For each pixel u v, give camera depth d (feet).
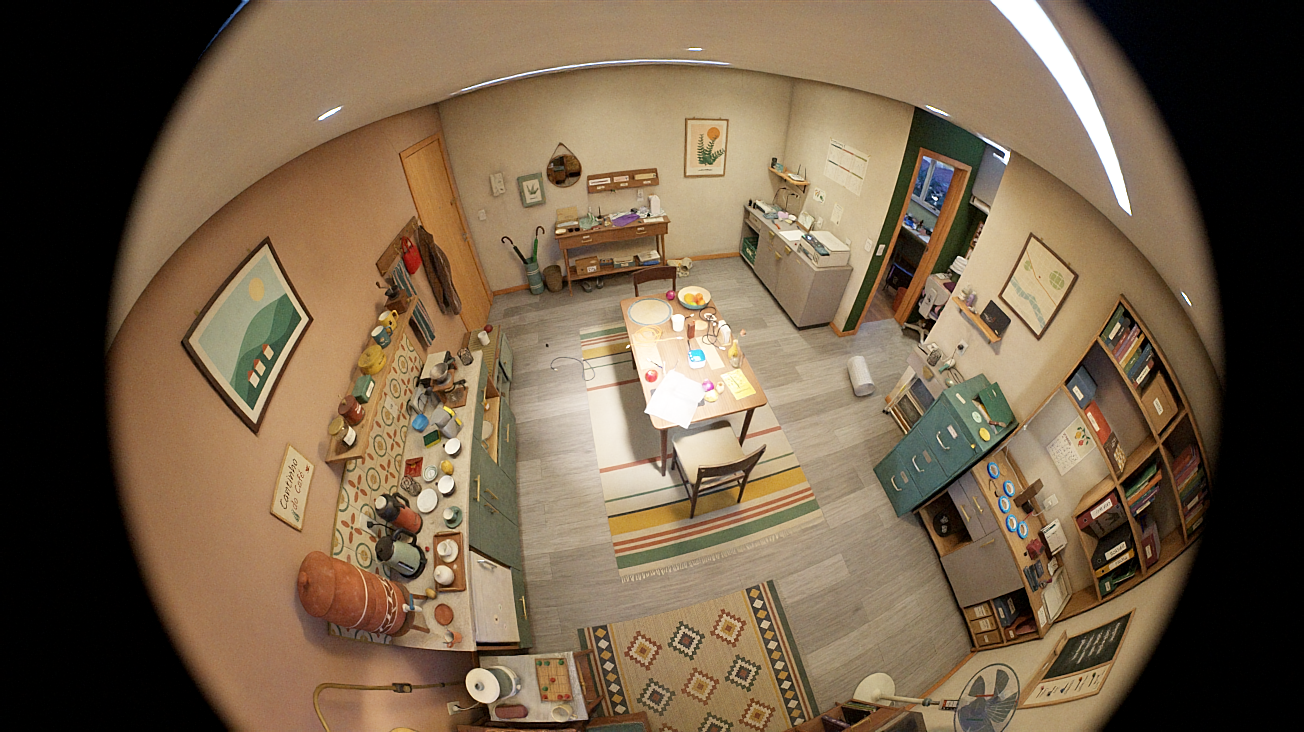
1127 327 1.636
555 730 3.080
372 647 2.512
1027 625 3.019
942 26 0.451
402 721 2.081
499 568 5.081
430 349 7.107
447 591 3.677
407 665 2.979
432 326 6.886
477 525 4.883
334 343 3.634
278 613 1.287
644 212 11.901
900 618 5.332
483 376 6.877
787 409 9.343
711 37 2.161
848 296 10.390
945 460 5.463
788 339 11.230
